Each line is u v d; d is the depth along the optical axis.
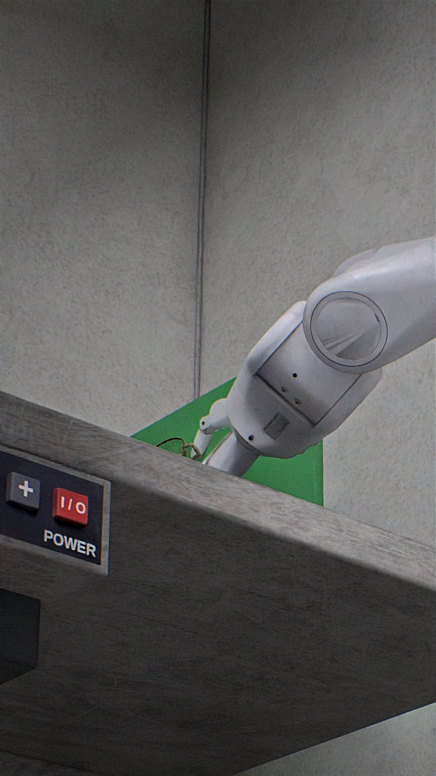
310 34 2.566
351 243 2.384
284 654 1.813
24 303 2.378
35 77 2.497
